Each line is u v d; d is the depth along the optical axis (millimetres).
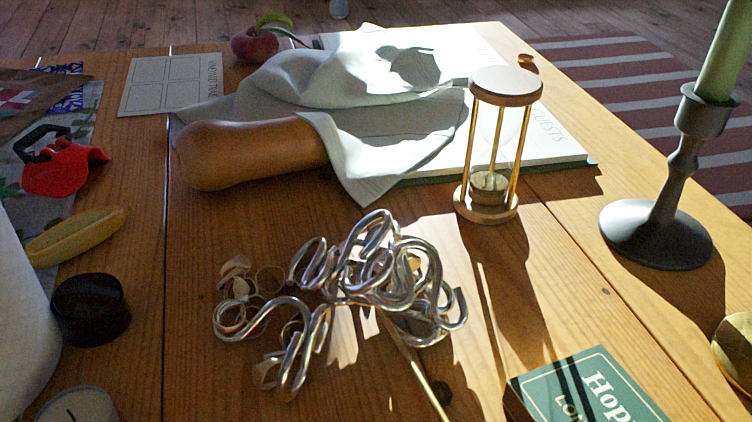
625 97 2317
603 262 419
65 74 638
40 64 664
